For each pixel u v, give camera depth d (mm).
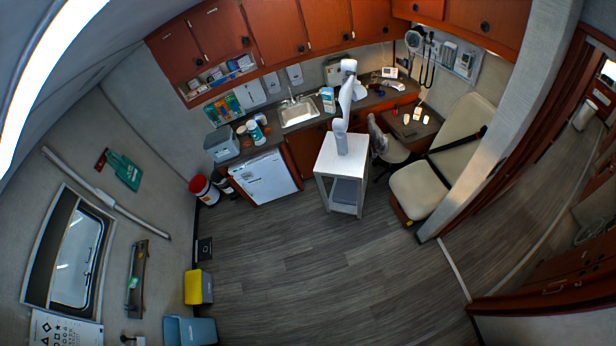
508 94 423
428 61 1314
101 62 589
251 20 1096
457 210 971
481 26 587
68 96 517
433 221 1258
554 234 978
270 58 1357
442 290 1260
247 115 2017
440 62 1265
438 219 1180
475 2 536
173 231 1842
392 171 2087
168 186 2036
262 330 1401
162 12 592
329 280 1625
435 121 1613
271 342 1311
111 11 229
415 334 1092
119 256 1005
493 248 1287
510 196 1513
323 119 1710
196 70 1232
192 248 2053
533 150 740
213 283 1796
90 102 1016
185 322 1129
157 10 509
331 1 1114
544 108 358
